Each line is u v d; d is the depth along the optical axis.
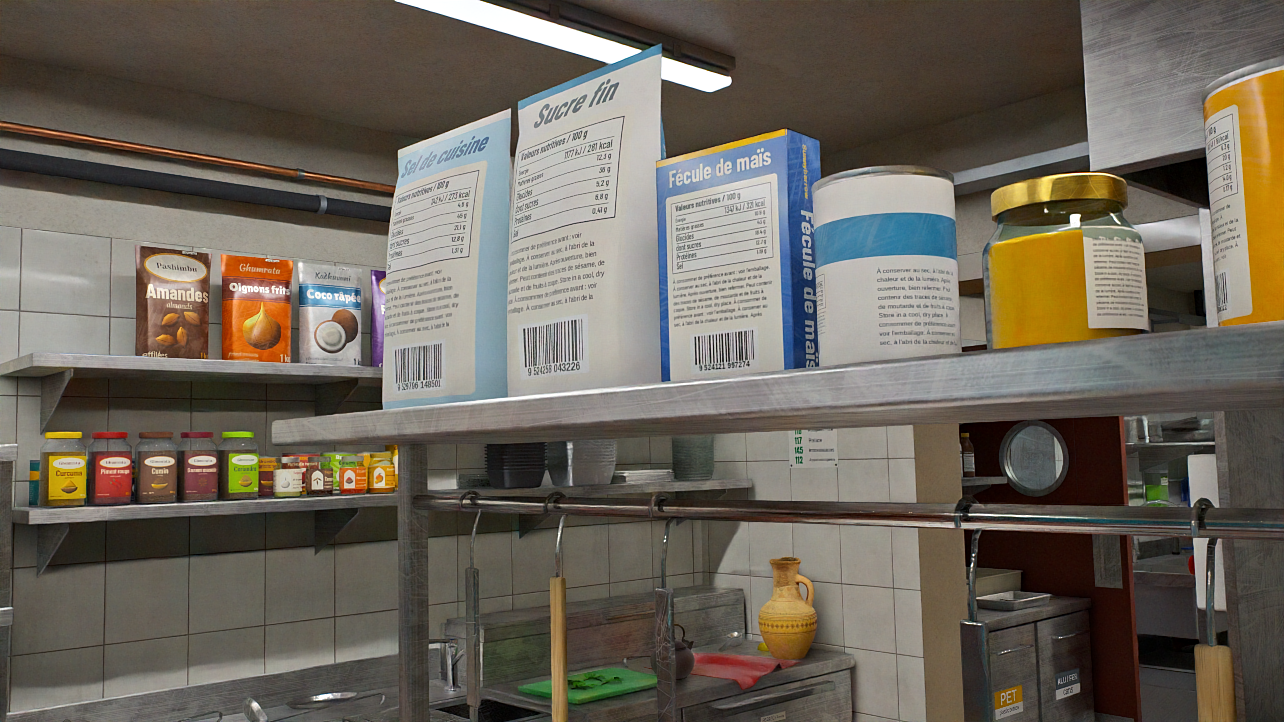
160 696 2.742
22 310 2.632
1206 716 0.550
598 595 3.737
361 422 0.936
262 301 2.842
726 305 0.784
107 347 2.753
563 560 3.650
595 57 2.559
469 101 3.074
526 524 3.512
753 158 0.775
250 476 2.726
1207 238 2.249
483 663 3.136
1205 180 2.272
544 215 0.931
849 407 0.554
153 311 2.665
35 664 2.590
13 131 2.607
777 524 3.812
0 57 2.645
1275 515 0.527
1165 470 6.568
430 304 1.054
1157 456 6.485
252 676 2.902
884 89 3.056
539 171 0.950
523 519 3.525
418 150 1.146
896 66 2.876
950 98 3.148
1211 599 0.552
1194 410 0.656
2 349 2.596
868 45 2.724
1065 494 4.804
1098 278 0.570
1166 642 6.630
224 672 2.881
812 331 0.763
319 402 3.087
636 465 3.899
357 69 2.805
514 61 2.775
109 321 2.762
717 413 0.622
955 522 0.648
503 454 3.232
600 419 0.699
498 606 3.465
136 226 2.824
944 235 0.682
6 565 2.228
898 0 2.457
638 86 0.893
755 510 0.774
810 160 0.779
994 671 4.140
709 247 0.797
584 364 0.879
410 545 1.120
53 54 2.656
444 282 1.040
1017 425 4.989
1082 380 0.463
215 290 2.946
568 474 3.363
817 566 3.674
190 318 2.726
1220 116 0.528
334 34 2.574
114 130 2.807
